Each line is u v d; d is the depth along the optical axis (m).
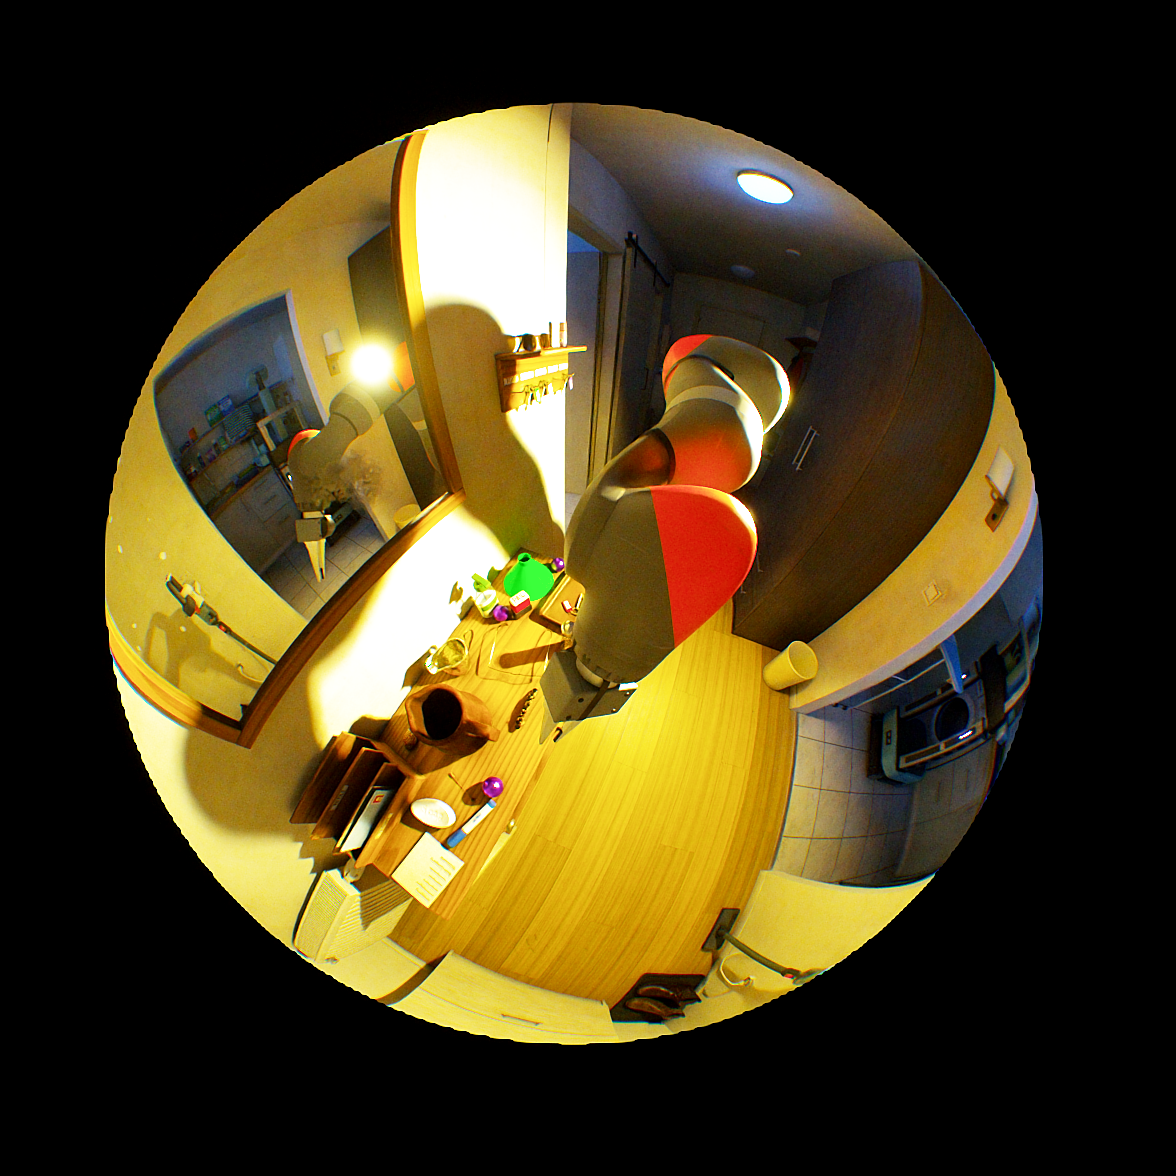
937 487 0.403
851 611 0.970
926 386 0.248
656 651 0.213
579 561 0.209
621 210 0.661
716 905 0.555
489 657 0.609
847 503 0.704
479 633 0.649
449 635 0.644
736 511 0.170
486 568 0.716
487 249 0.255
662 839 0.833
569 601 0.715
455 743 0.357
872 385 0.479
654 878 0.706
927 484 0.433
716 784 0.983
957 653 0.415
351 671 0.370
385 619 0.428
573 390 1.747
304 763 0.268
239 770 0.137
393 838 0.315
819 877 0.480
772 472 1.517
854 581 0.876
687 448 0.235
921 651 0.496
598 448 2.090
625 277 1.064
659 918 0.556
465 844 0.337
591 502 0.199
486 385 0.449
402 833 0.327
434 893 0.249
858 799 0.720
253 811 0.133
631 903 0.627
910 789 0.568
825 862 0.534
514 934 0.501
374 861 0.263
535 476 0.788
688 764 1.064
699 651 1.474
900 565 0.678
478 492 0.571
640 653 0.213
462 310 0.306
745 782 0.968
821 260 0.542
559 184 0.215
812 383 0.982
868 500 0.641
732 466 0.240
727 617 1.630
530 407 0.618
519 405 0.552
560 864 0.767
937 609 0.427
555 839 0.846
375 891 0.284
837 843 0.587
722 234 0.826
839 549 0.836
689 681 1.354
